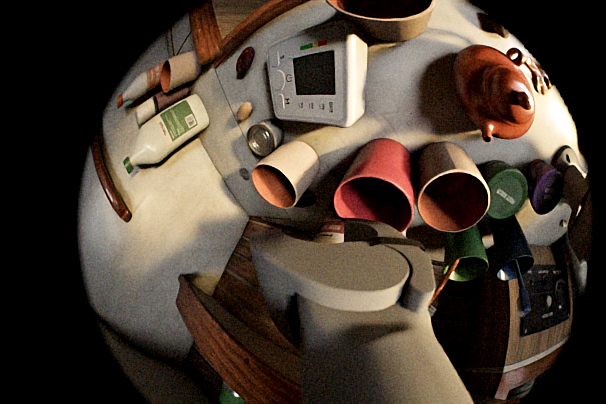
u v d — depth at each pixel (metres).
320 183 0.284
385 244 0.089
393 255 0.078
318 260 0.073
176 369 0.160
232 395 0.116
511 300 0.130
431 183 0.201
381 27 0.050
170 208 0.255
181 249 0.289
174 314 0.240
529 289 0.114
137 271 0.158
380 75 0.123
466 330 0.233
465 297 0.281
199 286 0.333
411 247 0.086
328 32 0.067
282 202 0.247
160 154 0.156
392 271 0.065
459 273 0.194
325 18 0.072
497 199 0.128
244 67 0.129
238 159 0.307
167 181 0.236
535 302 0.092
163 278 0.231
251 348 0.176
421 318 0.054
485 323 0.184
